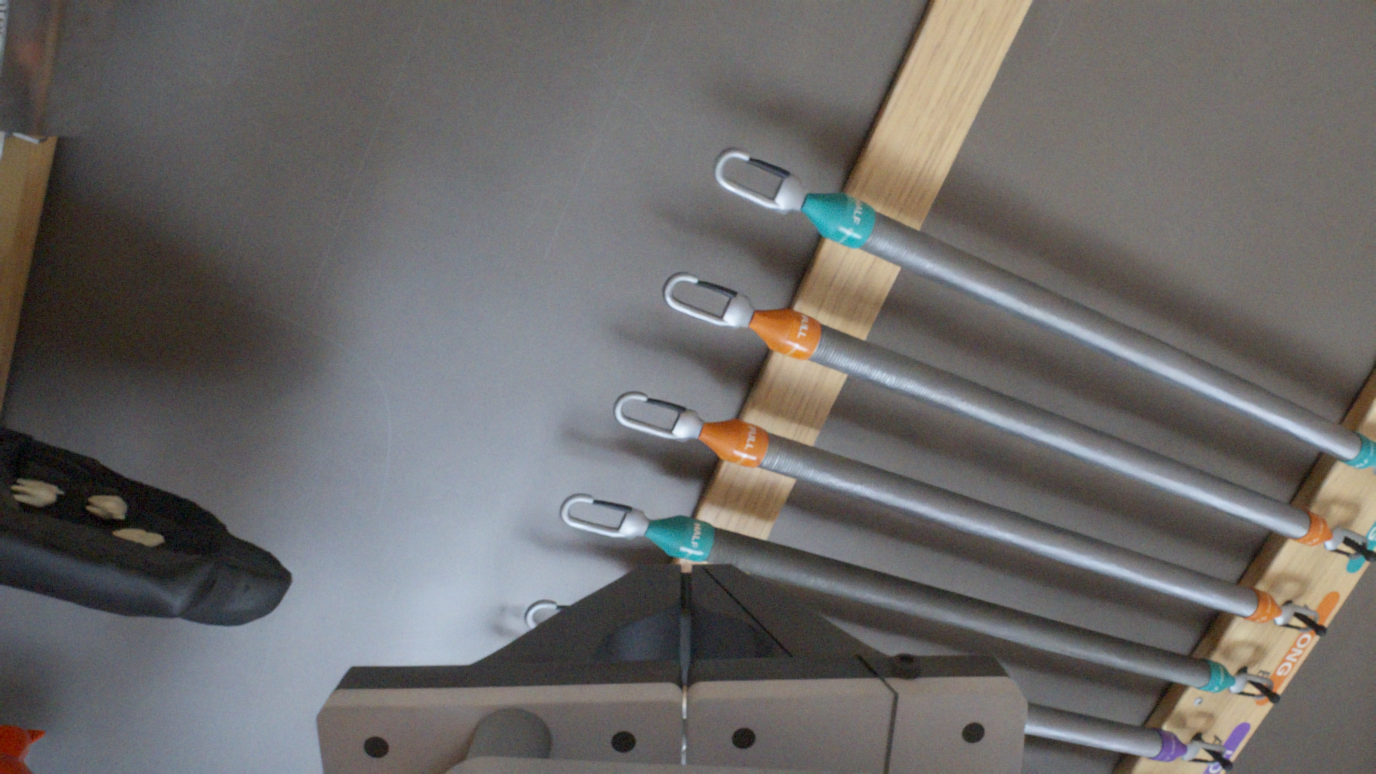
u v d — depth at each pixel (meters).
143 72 0.479
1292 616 0.883
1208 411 0.778
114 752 0.631
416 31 0.510
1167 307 0.724
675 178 0.580
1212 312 0.738
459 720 0.110
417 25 0.509
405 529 0.625
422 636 0.661
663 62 0.552
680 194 0.585
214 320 0.540
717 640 0.163
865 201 0.608
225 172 0.511
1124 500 0.793
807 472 0.624
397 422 0.594
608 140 0.561
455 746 0.111
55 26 0.390
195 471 0.571
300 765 0.676
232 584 0.466
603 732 0.112
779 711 0.114
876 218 0.568
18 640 0.581
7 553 0.394
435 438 0.605
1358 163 0.720
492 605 0.666
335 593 0.630
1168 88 0.649
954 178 0.632
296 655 0.640
